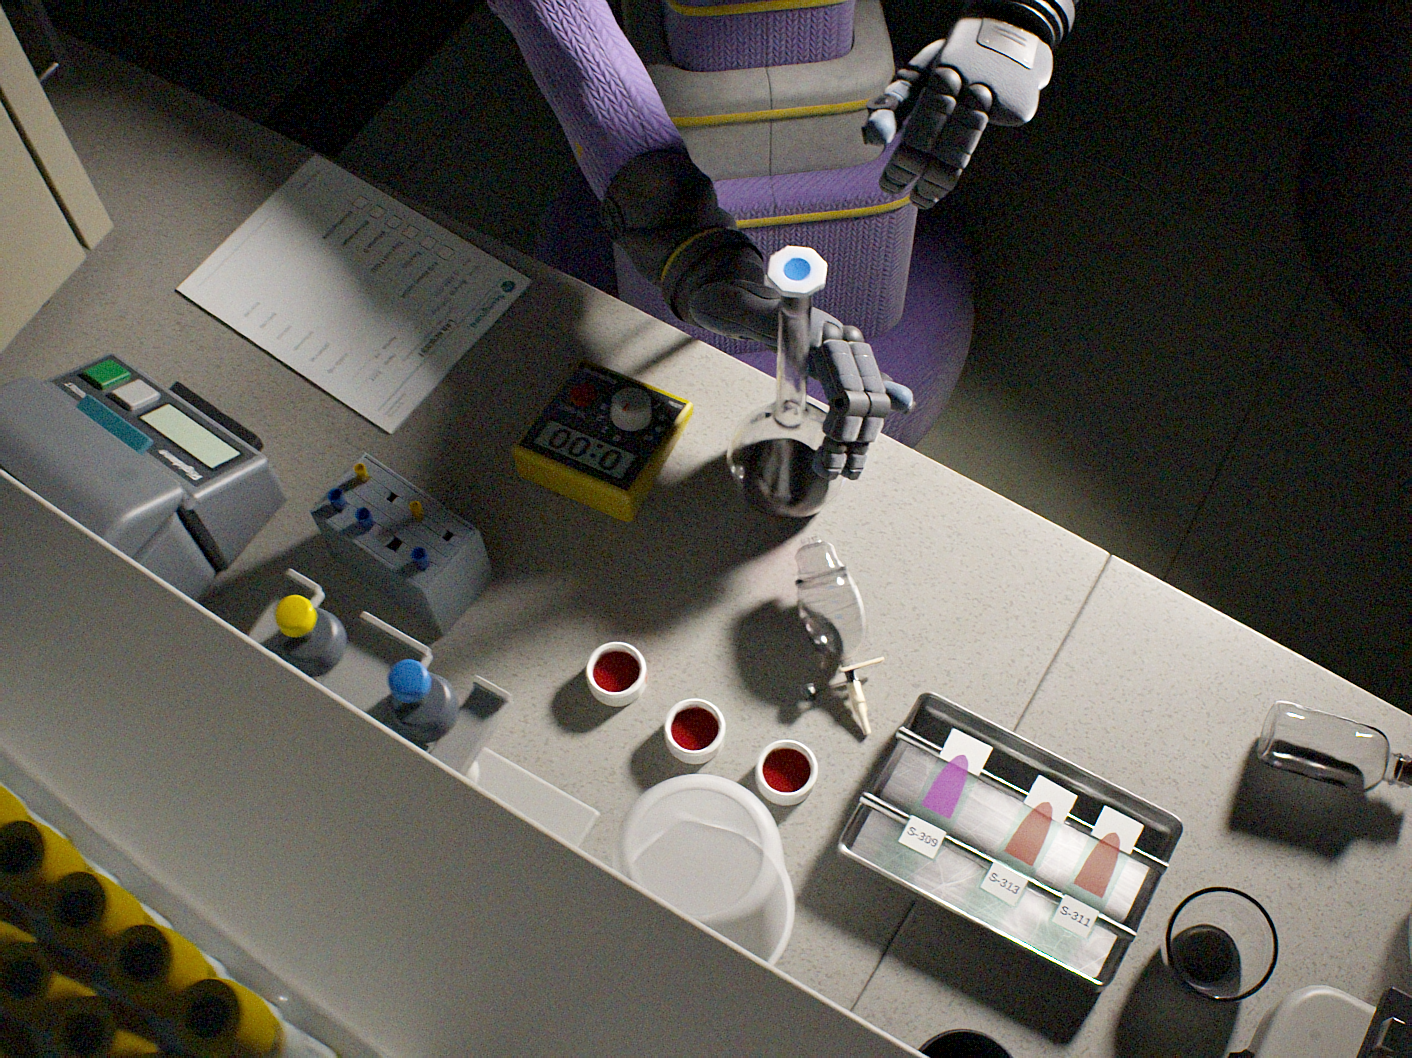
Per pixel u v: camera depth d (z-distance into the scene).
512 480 0.986
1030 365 2.032
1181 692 0.911
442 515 0.904
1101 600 0.940
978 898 0.856
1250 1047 0.796
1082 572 0.948
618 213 0.964
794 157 1.584
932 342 1.851
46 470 0.849
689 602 0.946
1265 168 2.181
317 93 2.284
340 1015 0.380
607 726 0.911
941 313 1.862
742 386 1.014
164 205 1.098
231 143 1.123
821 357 0.891
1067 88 2.253
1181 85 2.255
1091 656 0.923
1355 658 1.834
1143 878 0.857
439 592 0.898
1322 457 1.961
